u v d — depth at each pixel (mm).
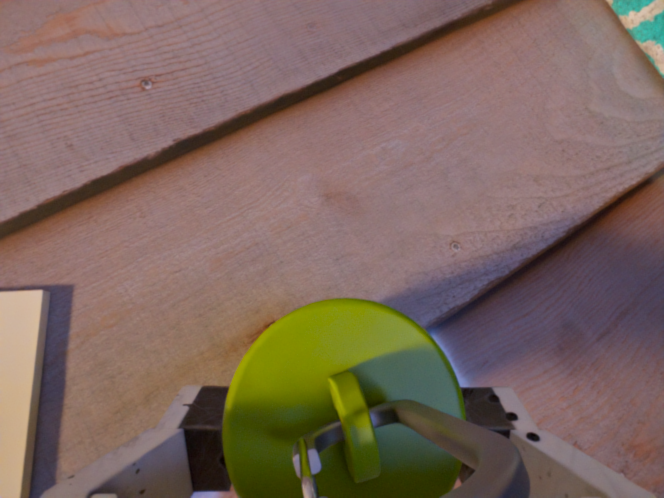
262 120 179
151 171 166
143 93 175
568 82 208
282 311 158
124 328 149
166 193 164
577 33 218
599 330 173
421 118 190
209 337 152
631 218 190
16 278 149
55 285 150
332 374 82
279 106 182
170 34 185
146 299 153
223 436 77
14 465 129
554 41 214
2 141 161
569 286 177
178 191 165
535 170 191
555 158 194
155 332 150
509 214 182
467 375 161
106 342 147
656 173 199
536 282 175
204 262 159
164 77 178
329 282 163
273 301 158
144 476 75
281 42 191
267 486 75
